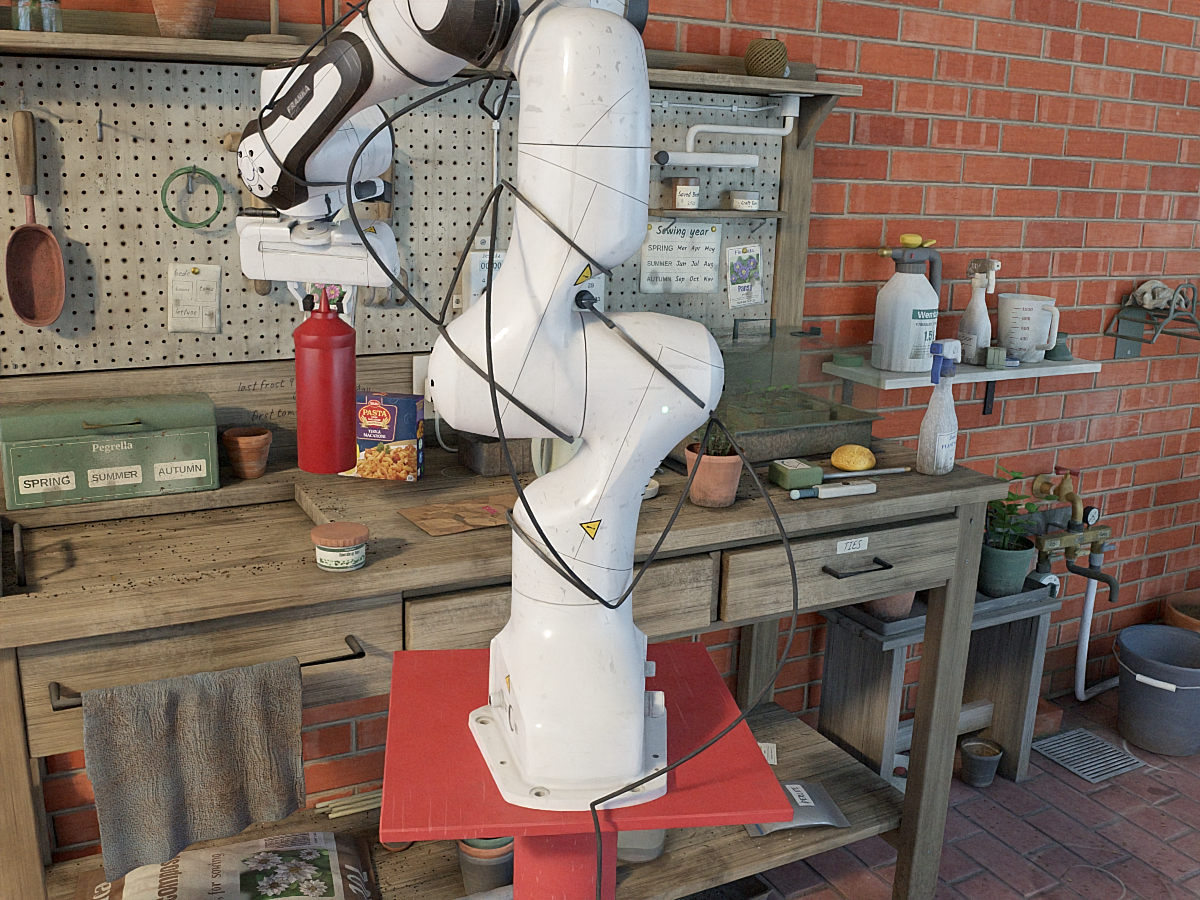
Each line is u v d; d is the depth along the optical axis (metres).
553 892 1.063
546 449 1.621
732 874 1.865
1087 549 2.703
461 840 1.745
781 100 2.132
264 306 1.780
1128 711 2.781
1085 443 2.841
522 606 1.004
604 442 0.961
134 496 1.616
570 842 1.048
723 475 1.639
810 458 1.941
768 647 2.430
